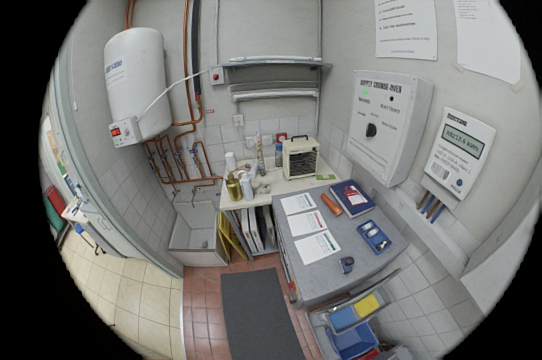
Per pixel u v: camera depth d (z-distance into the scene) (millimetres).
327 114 1065
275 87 1008
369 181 644
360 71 488
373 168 512
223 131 1042
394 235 465
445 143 266
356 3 481
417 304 274
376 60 522
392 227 502
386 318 410
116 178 498
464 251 184
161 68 545
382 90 410
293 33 847
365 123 526
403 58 389
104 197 355
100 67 271
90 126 285
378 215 573
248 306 768
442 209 293
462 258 170
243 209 1144
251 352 376
